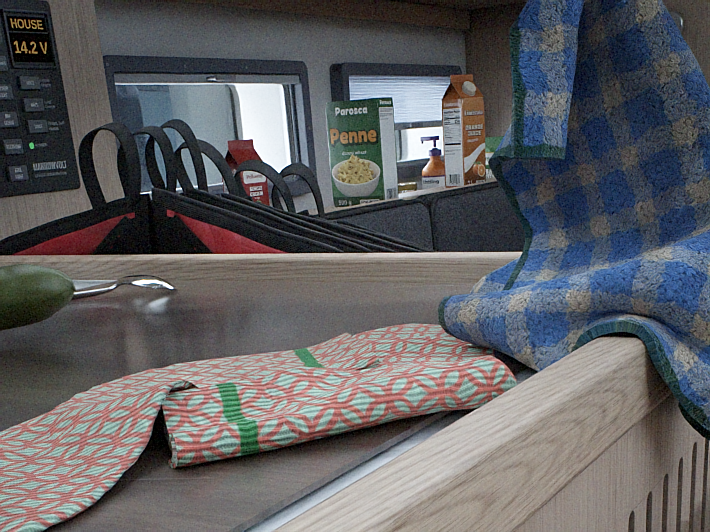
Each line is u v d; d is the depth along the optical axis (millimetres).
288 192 1000
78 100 1214
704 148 419
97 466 316
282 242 864
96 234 867
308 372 370
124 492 305
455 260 670
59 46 1180
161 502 294
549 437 309
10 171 1135
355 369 417
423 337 458
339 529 220
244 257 757
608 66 422
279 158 2266
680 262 384
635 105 422
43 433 360
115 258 821
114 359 501
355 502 235
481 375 355
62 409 374
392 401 342
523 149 399
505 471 283
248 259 754
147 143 888
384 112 1856
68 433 346
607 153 442
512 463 287
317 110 2296
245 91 2246
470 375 353
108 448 327
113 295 724
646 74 414
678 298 383
